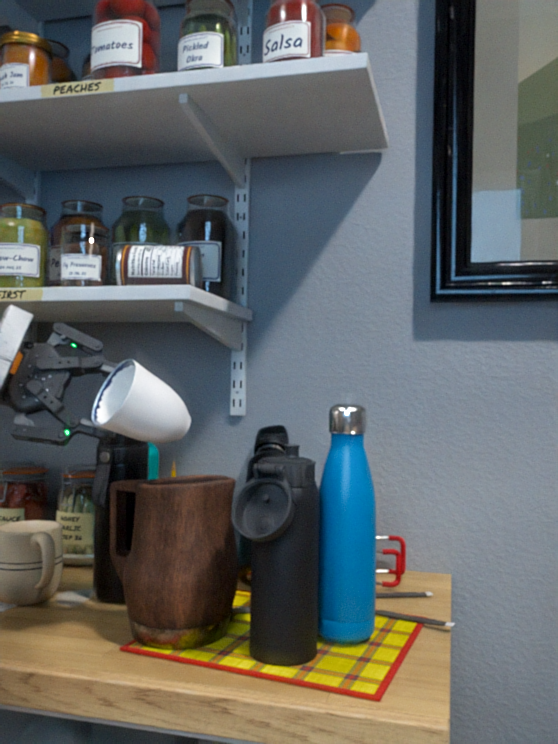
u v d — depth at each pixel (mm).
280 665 687
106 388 749
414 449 1081
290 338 1136
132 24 941
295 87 878
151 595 717
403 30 1104
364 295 1108
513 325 1049
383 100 1109
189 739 1160
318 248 1129
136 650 722
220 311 1000
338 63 829
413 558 1077
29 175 1237
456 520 1062
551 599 1025
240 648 733
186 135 1052
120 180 1222
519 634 1035
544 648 1026
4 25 1291
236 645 741
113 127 1027
